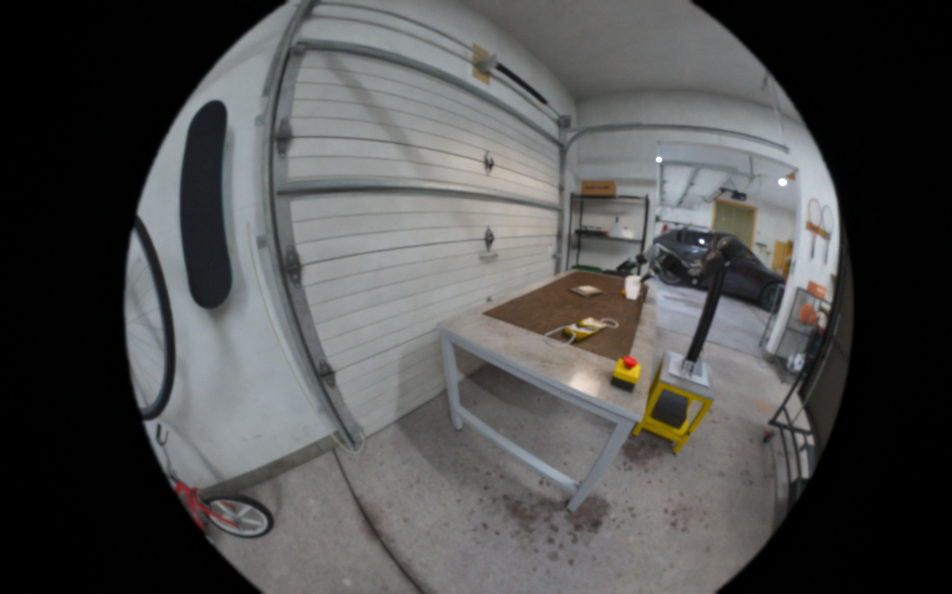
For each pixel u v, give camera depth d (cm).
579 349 72.5
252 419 60.9
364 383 102.0
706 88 94.6
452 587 41.6
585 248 276.5
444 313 134.6
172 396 26.0
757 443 64.6
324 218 71.6
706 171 188.6
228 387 52.2
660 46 73.0
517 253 178.5
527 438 114.1
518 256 180.6
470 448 108.4
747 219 383.5
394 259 100.8
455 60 89.2
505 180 145.9
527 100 146.5
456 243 127.8
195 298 34.6
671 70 97.8
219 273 42.1
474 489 85.5
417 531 63.6
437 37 73.7
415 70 72.7
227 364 52.1
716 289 72.1
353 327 92.3
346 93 57.2
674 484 69.7
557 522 67.5
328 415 85.1
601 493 77.2
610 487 79.2
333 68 47.1
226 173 37.7
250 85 26.6
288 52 29.5
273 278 64.8
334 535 52.1
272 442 68.4
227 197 41.6
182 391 31.8
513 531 65.5
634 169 201.2
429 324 127.4
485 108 112.8
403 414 126.4
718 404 109.4
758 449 60.3
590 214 257.5
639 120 172.9
